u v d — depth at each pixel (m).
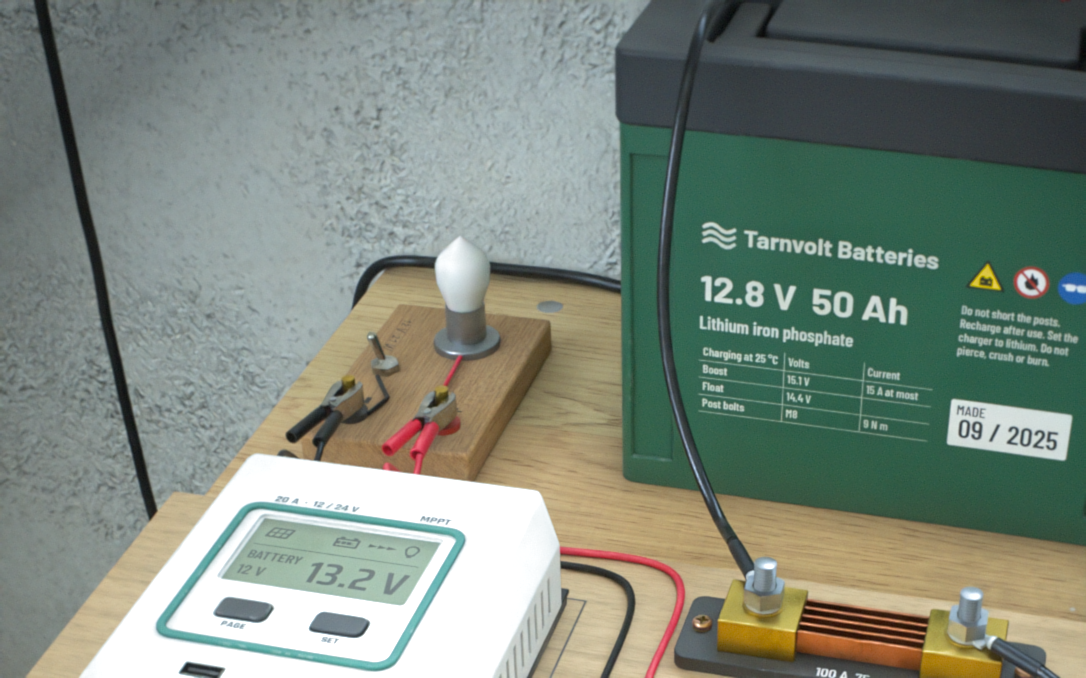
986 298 0.718
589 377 0.890
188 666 0.583
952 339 0.733
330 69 0.943
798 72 0.679
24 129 1.011
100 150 1.008
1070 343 0.721
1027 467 0.761
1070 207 0.686
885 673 0.645
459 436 0.815
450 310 0.862
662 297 0.687
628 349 0.776
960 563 0.767
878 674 0.645
